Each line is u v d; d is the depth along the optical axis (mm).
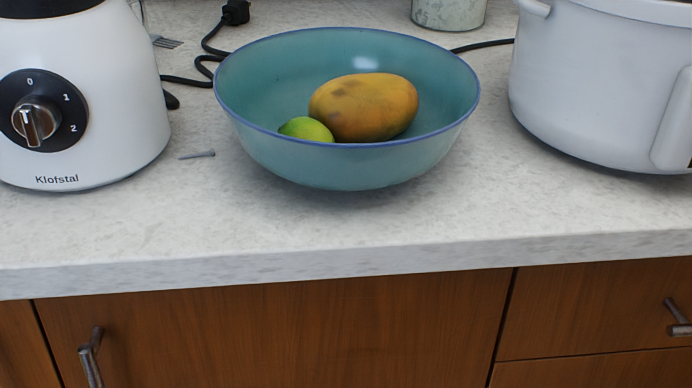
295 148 495
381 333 615
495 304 611
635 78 543
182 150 626
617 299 630
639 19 515
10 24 489
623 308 639
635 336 668
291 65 670
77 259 494
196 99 713
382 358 637
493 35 896
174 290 548
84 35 505
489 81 775
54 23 494
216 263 511
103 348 579
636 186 600
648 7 507
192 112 689
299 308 581
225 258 509
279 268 522
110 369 596
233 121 529
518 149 648
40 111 490
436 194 579
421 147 507
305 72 680
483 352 652
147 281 512
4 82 491
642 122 561
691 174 620
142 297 548
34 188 547
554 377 693
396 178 528
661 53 524
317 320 593
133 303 551
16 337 557
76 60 503
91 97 517
